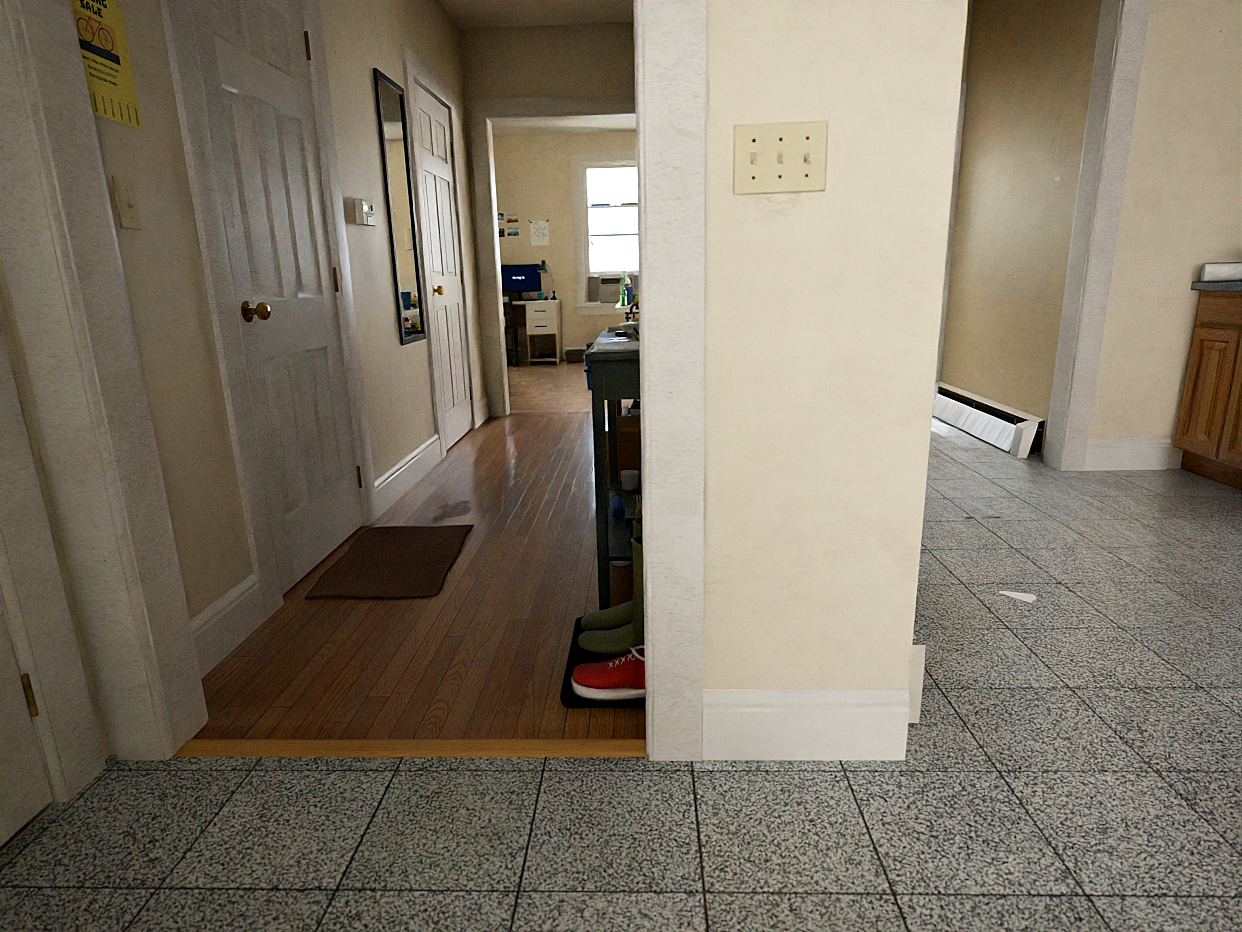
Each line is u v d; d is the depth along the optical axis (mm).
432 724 1735
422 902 1240
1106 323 3549
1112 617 2175
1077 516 3050
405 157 3745
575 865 1309
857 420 1400
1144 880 1247
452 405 4638
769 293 1345
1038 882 1249
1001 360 4460
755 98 1262
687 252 1312
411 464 3731
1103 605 2252
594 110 4995
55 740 1477
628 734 1679
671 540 1454
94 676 1602
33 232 1342
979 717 1709
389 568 2666
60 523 1511
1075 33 3651
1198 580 2411
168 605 1629
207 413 2035
